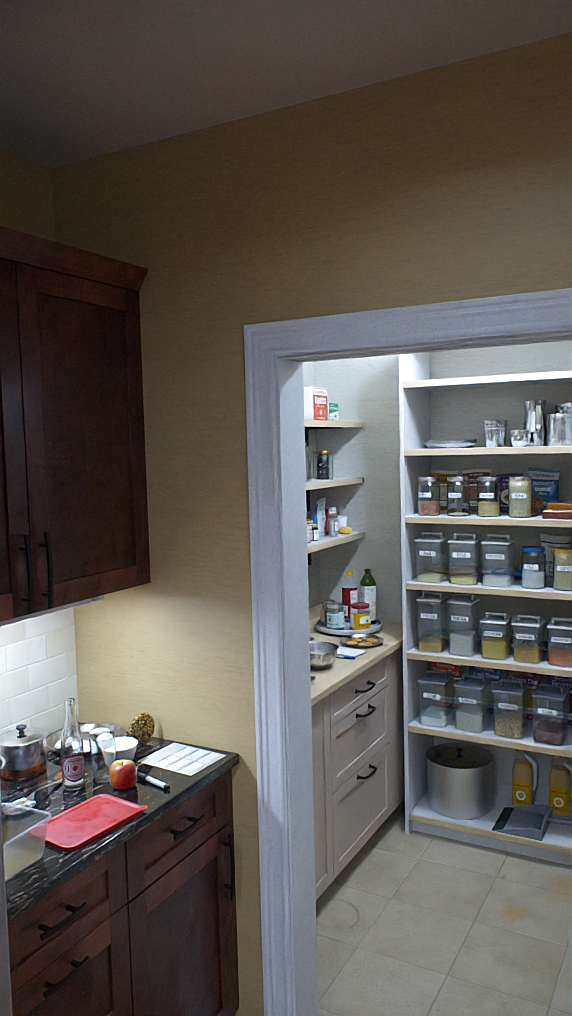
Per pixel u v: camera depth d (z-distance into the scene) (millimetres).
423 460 3698
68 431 2088
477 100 1811
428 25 1664
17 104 1993
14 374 1914
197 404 2257
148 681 2429
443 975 2647
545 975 2634
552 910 2996
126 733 2465
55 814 1927
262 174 2095
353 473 4004
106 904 1825
